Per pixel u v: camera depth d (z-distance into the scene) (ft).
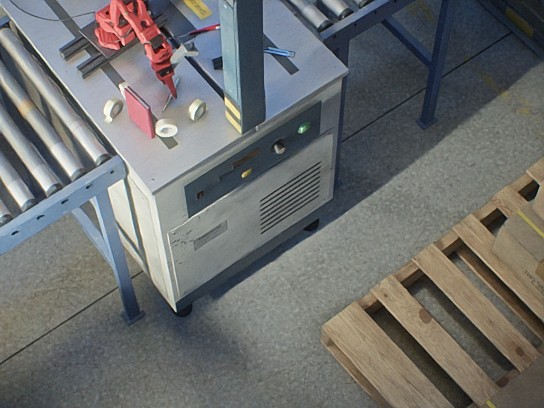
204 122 9.423
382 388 10.778
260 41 8.451
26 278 11.878
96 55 9.689
